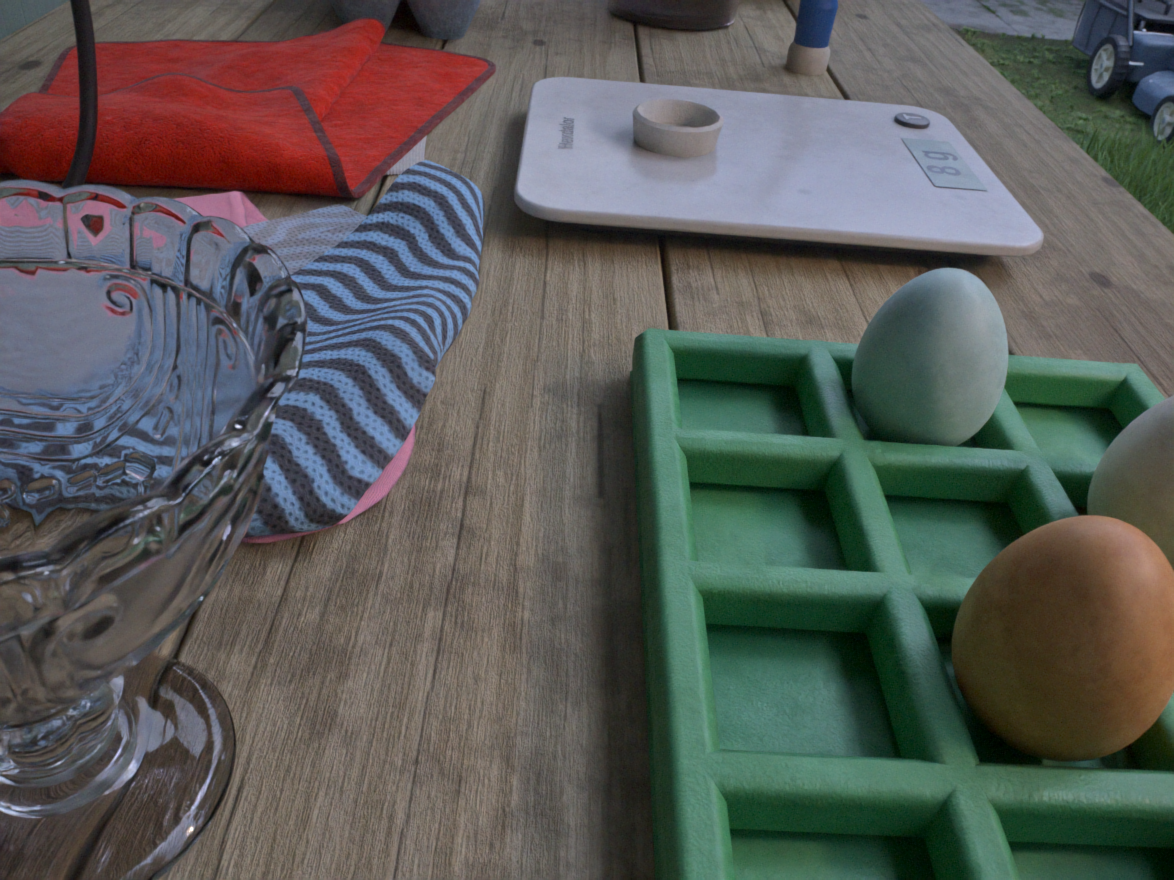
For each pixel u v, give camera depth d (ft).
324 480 0.802
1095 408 1.053
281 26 2.014
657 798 0.618
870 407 0.922
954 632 0.684
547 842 0.624
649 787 0.662
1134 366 1.034
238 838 0.610
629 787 0.661
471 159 1.518
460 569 0.812
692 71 1.977
